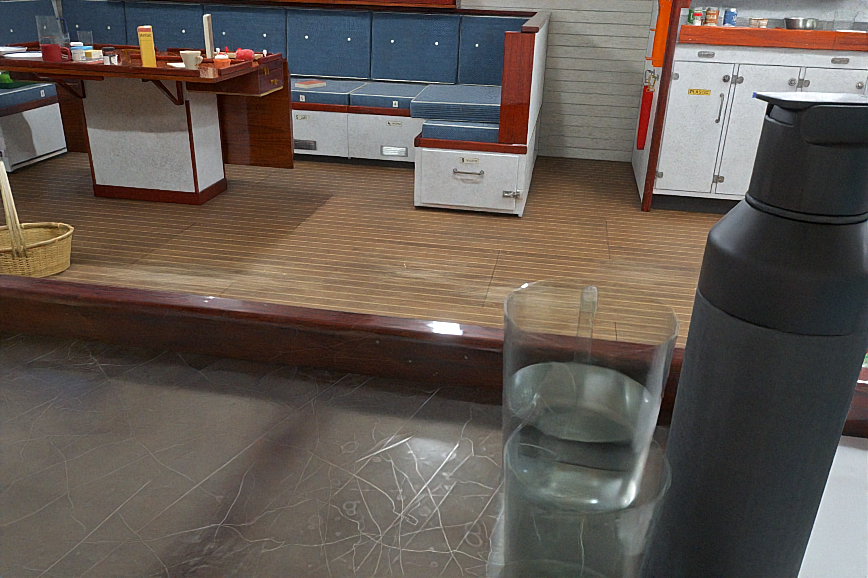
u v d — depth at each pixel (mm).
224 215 3731
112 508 423
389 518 422
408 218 3772
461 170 3769
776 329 294
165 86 3640
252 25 5061
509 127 3653
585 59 4826
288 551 396
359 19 4921
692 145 3834
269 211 3812
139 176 3868
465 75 4900
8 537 400
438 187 3828
